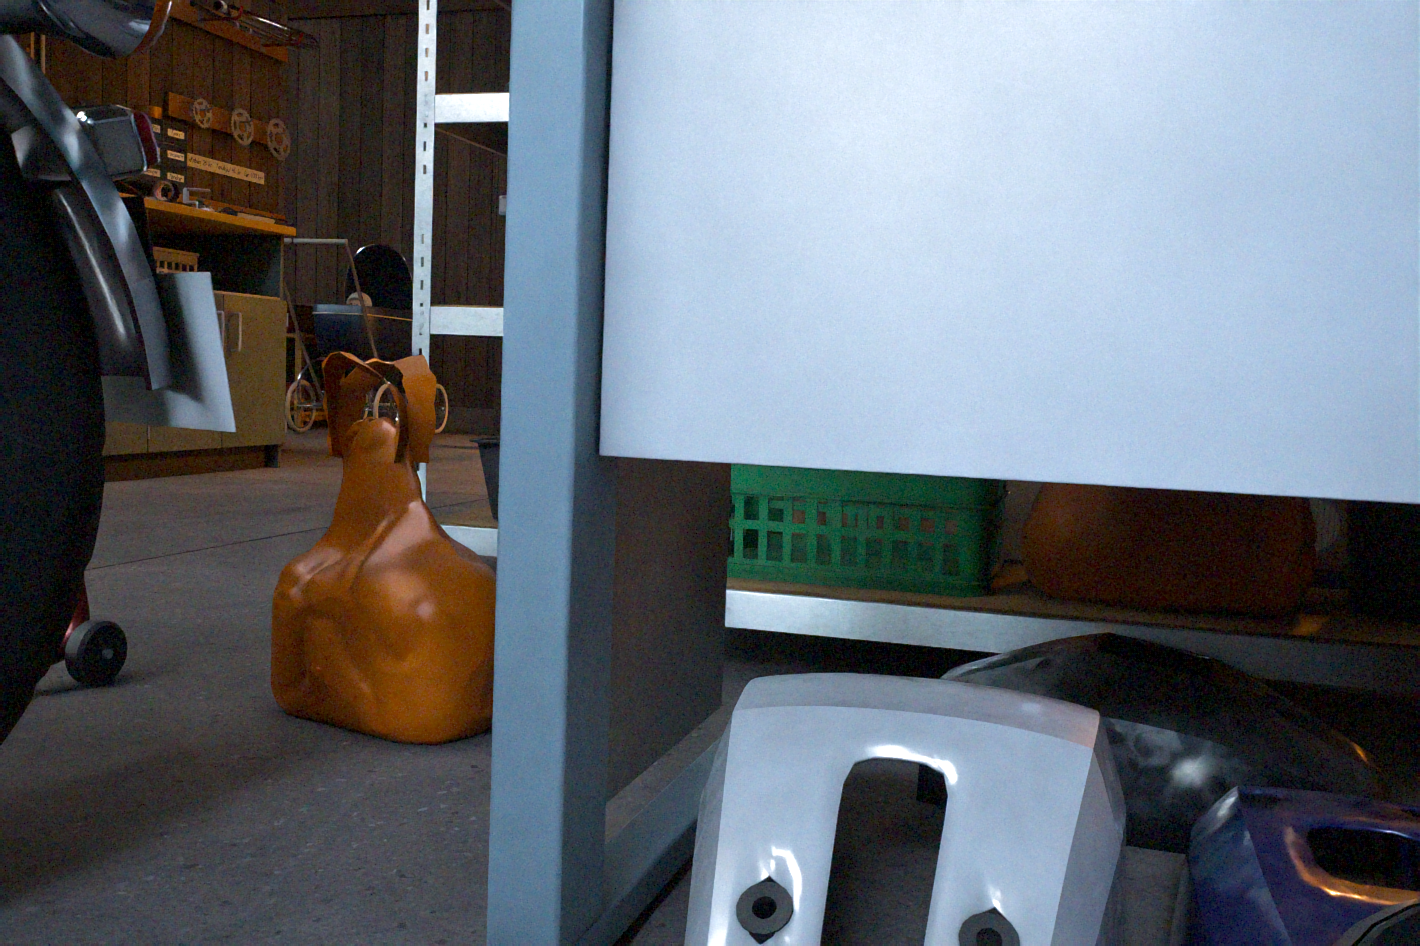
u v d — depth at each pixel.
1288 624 1.561
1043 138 0.720
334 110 7.926
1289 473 0.694
